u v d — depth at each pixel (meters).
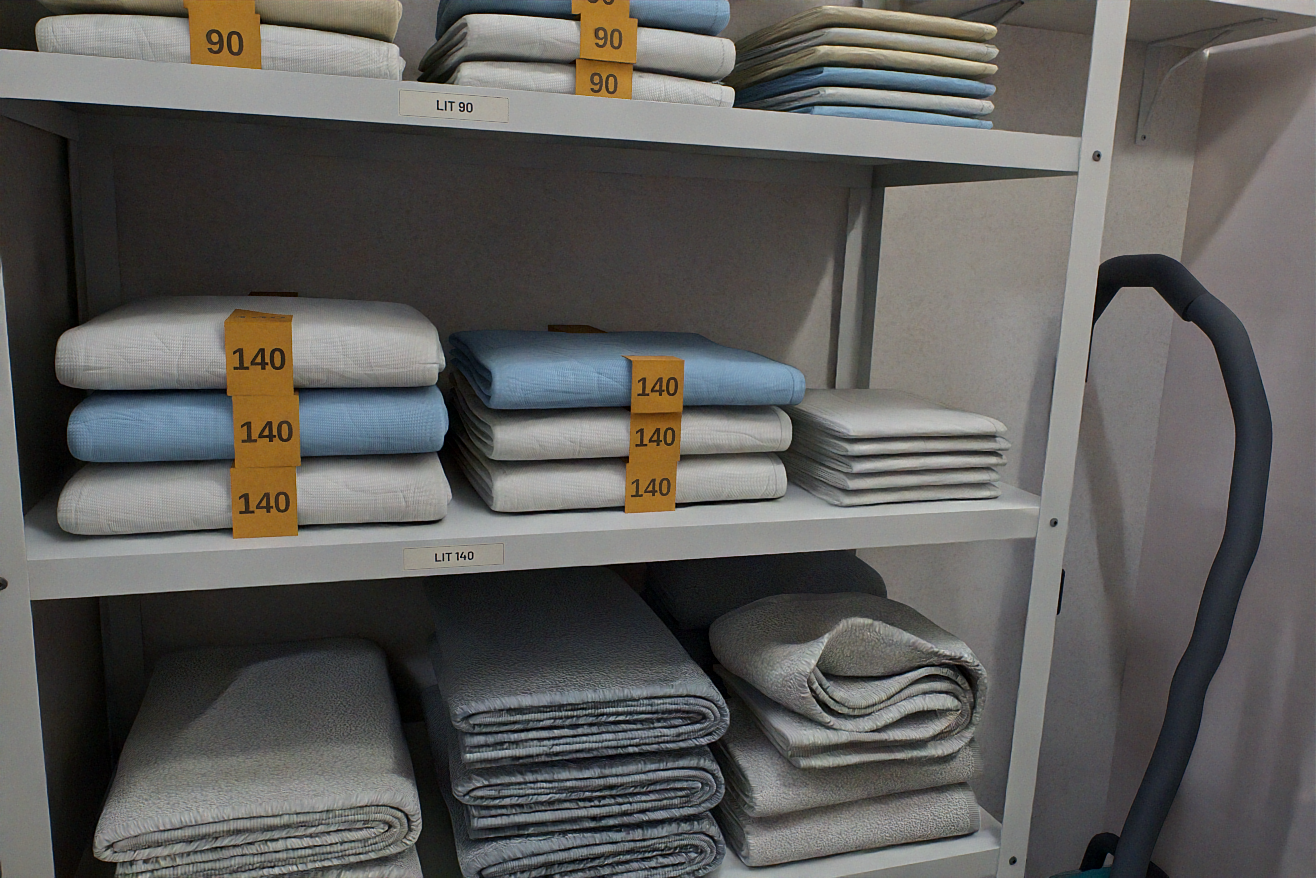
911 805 0.974
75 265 1.006
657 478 0.845
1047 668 0.954
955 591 1.414
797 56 0.828
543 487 0.816
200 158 1.021
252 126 1.013
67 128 0.924
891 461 0.889
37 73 0.619
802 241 1.240
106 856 0.743
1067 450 0.911
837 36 0.798
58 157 0.950
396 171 1.081
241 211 1.042
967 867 0.976
